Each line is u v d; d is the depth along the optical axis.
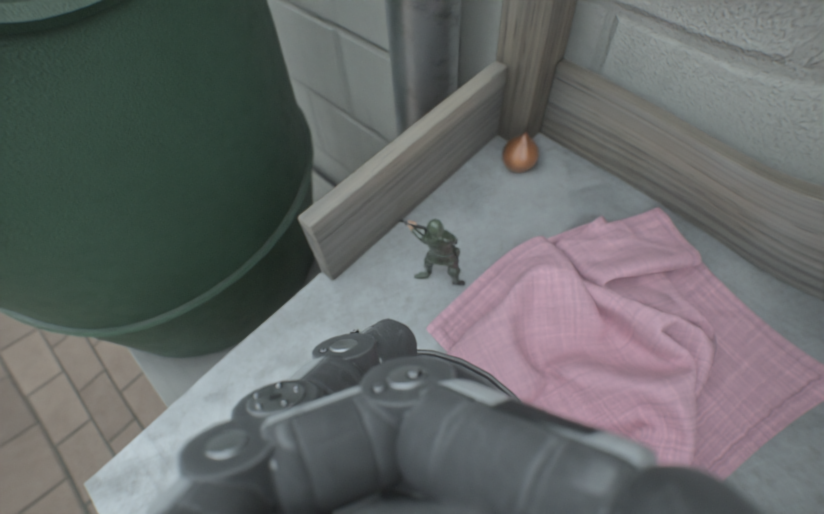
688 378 0.310
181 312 0.601
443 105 0.394
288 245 0.722
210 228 0.541
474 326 0.356
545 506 0.066
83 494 1.105
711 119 0.390
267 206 0.615
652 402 0.313
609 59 0.428
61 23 0.309
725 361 0.353
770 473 0.312
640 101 0.387
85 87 0.342
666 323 0.323
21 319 0.603
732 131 0.383
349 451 0.090
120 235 0.457
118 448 1.157
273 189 0.617
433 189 0.454
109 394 1.235
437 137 0.398
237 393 0.363
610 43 0.415
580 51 0.446
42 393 1.246
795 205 0.336
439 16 0.427
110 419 1.197
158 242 0.497
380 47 0.681
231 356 0.379
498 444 0.077
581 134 0.453
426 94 0.505
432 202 0.453
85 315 0.548
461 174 0.470
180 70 0.404
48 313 0.542
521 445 0.075
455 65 0.495
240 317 0.742
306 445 0.088
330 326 0.389
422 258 0.420
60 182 0.378
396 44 0.464
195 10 0.394
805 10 0.311
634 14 0.378
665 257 0.377
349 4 0.661
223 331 0.749
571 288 0.360
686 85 0.387
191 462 0.083
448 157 0.437
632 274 0.369
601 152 0.449
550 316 0.367
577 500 0.064
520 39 0.389
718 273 0.396
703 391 0.341
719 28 0.339
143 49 0.362
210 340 0.758
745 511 0.056
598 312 0.360
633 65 0.413
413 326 0.385
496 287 0.397
